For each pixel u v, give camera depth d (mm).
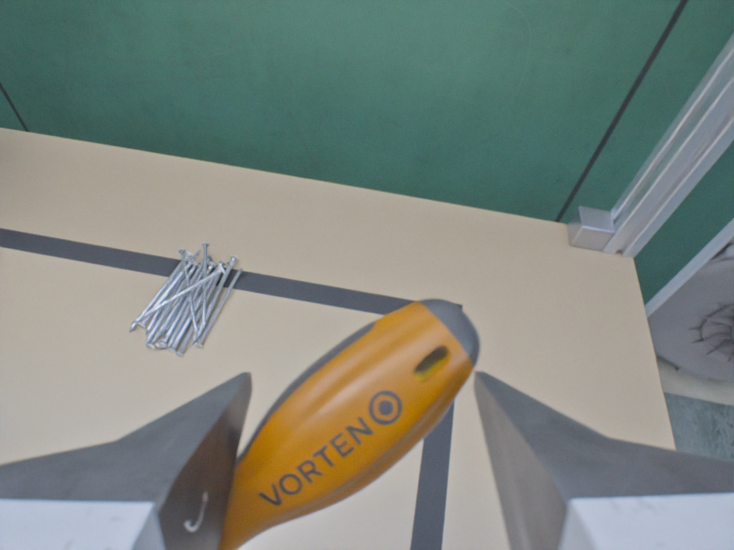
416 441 117
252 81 682
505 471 103
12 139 599
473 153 709
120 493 74
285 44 627
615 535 64
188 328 457
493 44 575
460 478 394
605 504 69
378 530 365
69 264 490
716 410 1258
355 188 594
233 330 460
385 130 707
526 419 100
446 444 410
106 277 484
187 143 804
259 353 448
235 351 447
